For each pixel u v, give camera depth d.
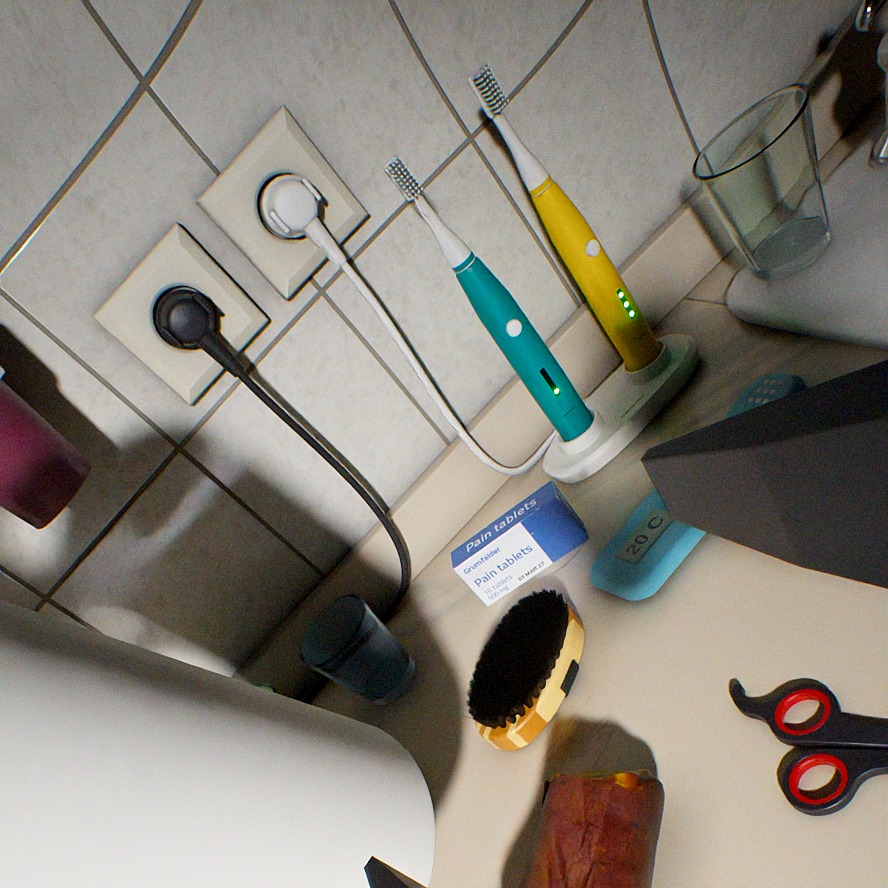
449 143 0.527
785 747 0.373
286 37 0.465
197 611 0.630
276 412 0.540
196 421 0.559
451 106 0.516
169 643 0.635
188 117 0.465
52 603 0.584
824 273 0.515
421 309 0.580
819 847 0.338
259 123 0.480
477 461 0.641
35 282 0.478
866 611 0.383
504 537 0.540
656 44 0.547
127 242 0.486
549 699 0.470
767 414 0.074
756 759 0.379
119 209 0.475
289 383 0.570
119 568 0.590
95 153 0.458
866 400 0.065
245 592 0.638
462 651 0.576
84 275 0.486
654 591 0.474
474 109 0.522
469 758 0.509
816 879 0.332
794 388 0.479
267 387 0.566
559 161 0.561
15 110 0.439
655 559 0.475
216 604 0.633
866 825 0.330
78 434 0.533
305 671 0.677
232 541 0.613
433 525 0.654
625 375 0.589
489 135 0.534
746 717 0.395
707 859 0.368
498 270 0.586
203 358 0.524
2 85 0.434
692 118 0.580
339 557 0.654
